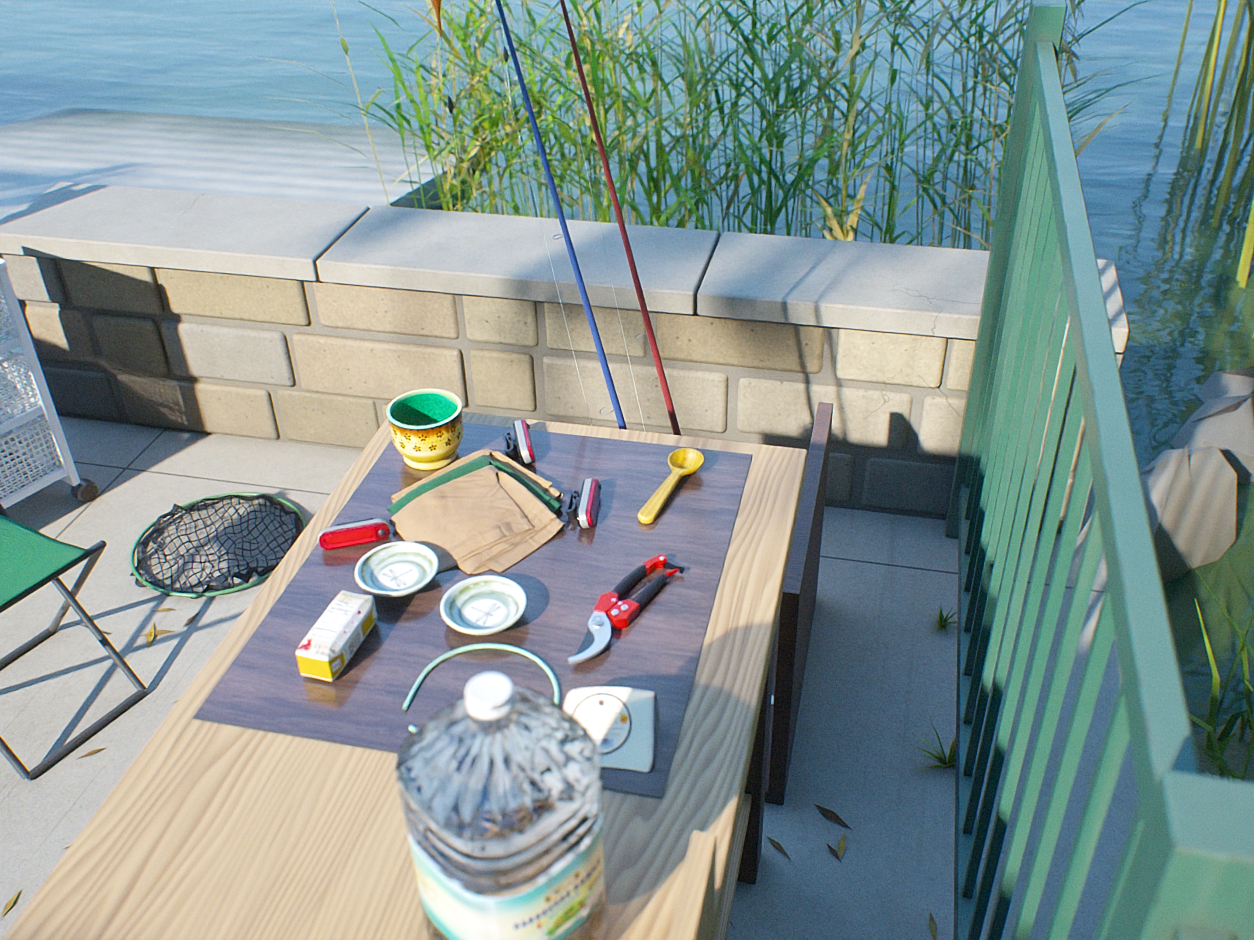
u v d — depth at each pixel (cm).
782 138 432.8
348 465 307.4
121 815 113.9
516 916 88.4
